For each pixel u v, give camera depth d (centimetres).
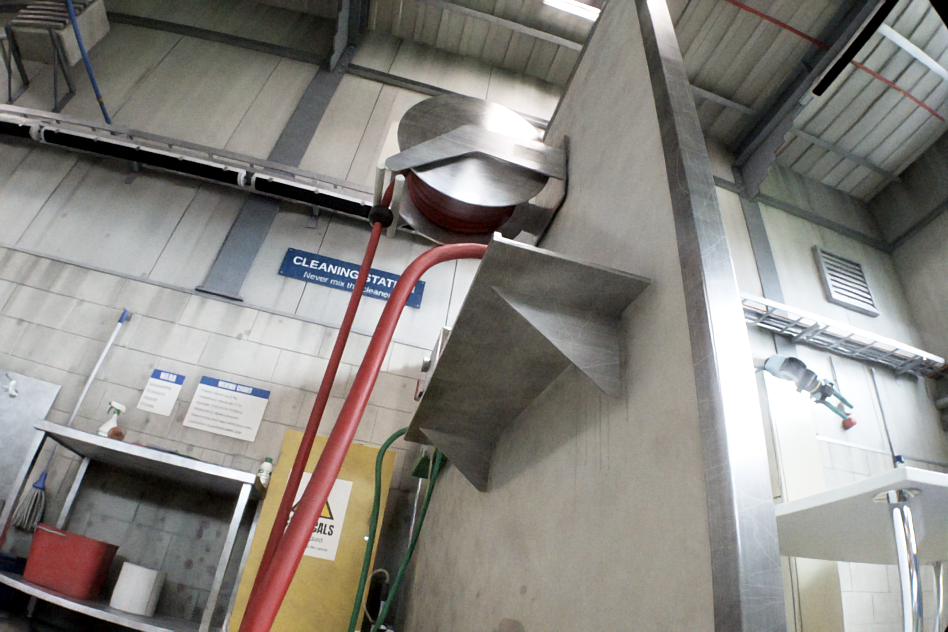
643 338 67.9
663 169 73.3
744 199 501.2
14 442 237.8
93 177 332.1
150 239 319.3
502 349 89.4
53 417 251.1
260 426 278.5
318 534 216.9
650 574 52.8
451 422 125.7
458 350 92.1
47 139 299.3
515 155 124.7
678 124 71.4
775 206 511.3
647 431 61.2
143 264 309.3
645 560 54.5
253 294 318.0
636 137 86.5
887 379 426.5
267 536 211.4
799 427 178.8
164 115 375.8
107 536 231.3
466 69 498.0
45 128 297.6
